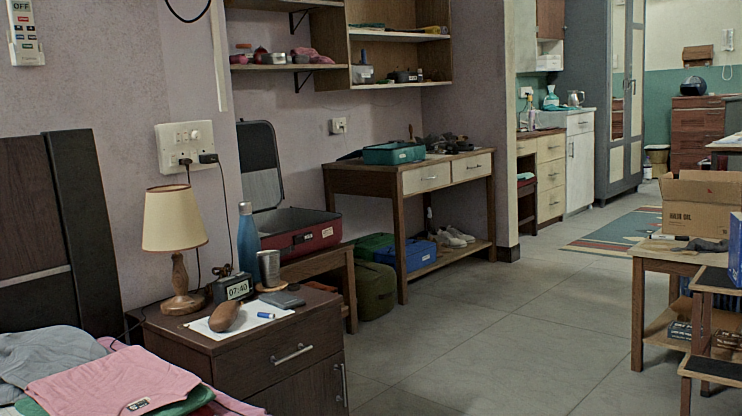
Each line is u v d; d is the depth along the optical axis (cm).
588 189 500.1
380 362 244.5
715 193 218.8
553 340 255.0
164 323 157.4
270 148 289.7
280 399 156.6
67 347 135.1
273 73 303.0
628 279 326.4
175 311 162.3
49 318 147.1
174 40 175.5
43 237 145.1
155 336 158.9
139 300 173.3
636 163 555.7
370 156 308.7
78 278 150.4
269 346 152.5
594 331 261.5
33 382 115.7
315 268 254.9
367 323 287.1
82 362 132.2
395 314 296.5
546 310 289.2
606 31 482.8
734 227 176.8
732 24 596.9
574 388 213.9
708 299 195.0
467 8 359.9
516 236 374.6
